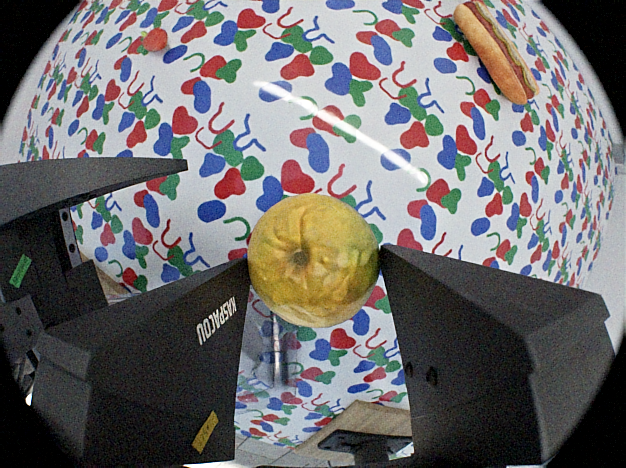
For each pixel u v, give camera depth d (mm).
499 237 262
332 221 94
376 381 316
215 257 264
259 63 211
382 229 258
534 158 233
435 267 60
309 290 89
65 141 216
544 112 213
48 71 171
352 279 90
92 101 206
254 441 1688
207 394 57
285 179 244
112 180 69
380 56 209
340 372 308
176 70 207
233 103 222
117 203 245
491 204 251
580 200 247
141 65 201
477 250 266
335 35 203
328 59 211
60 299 79
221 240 259
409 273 70
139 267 267
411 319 69
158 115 221
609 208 249
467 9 148
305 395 321
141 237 257
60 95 193
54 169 51
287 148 236
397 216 254
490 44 162
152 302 51
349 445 331
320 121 229
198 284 68
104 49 184
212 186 244
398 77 215
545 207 251
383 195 248
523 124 222
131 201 245
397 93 220
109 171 67
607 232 257
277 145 235
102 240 257
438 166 240
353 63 212
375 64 212
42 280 68
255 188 245
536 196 247
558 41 163
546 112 213
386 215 254
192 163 237
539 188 244
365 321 286
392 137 233
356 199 249
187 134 229
